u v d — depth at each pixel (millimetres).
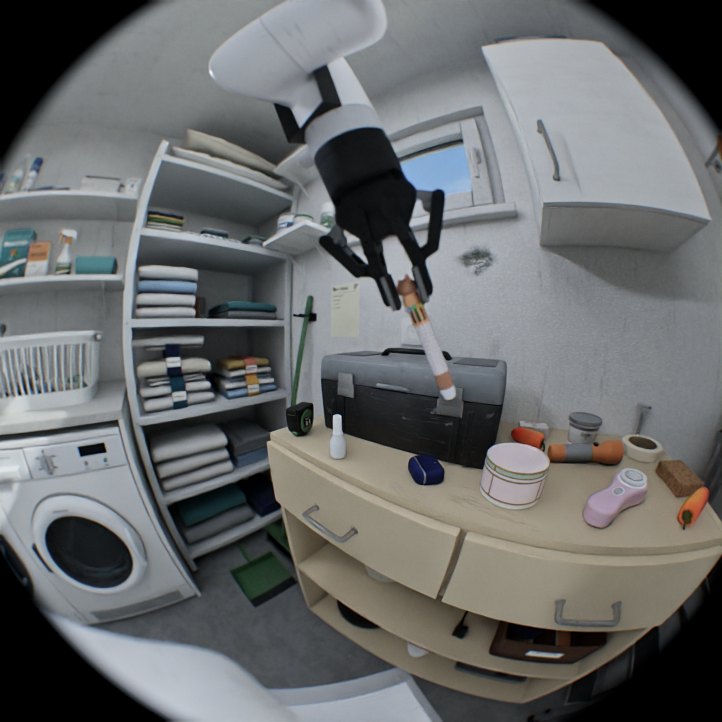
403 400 432
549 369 501
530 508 240
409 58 472
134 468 453
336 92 122
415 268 210
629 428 357
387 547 298
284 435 500
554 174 264
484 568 205
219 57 57
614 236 311
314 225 774
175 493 668
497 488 262
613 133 161
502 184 514
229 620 452
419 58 465
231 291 1244
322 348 995
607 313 395
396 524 285
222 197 881
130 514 406
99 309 647
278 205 1056
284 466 449
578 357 452
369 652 417
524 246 511
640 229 237
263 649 366
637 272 325
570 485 263
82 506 256
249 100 641
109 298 684
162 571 431
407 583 278
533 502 241
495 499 262
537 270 499
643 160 140
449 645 266
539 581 158
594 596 104
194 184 715
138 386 836
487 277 584
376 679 292
